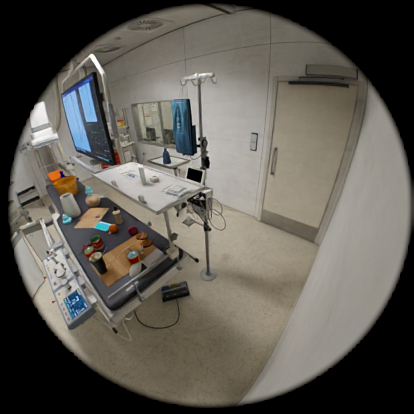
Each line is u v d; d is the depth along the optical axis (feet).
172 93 9.958
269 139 7.575
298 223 8.402
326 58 4.939
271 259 7.553
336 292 0.902
